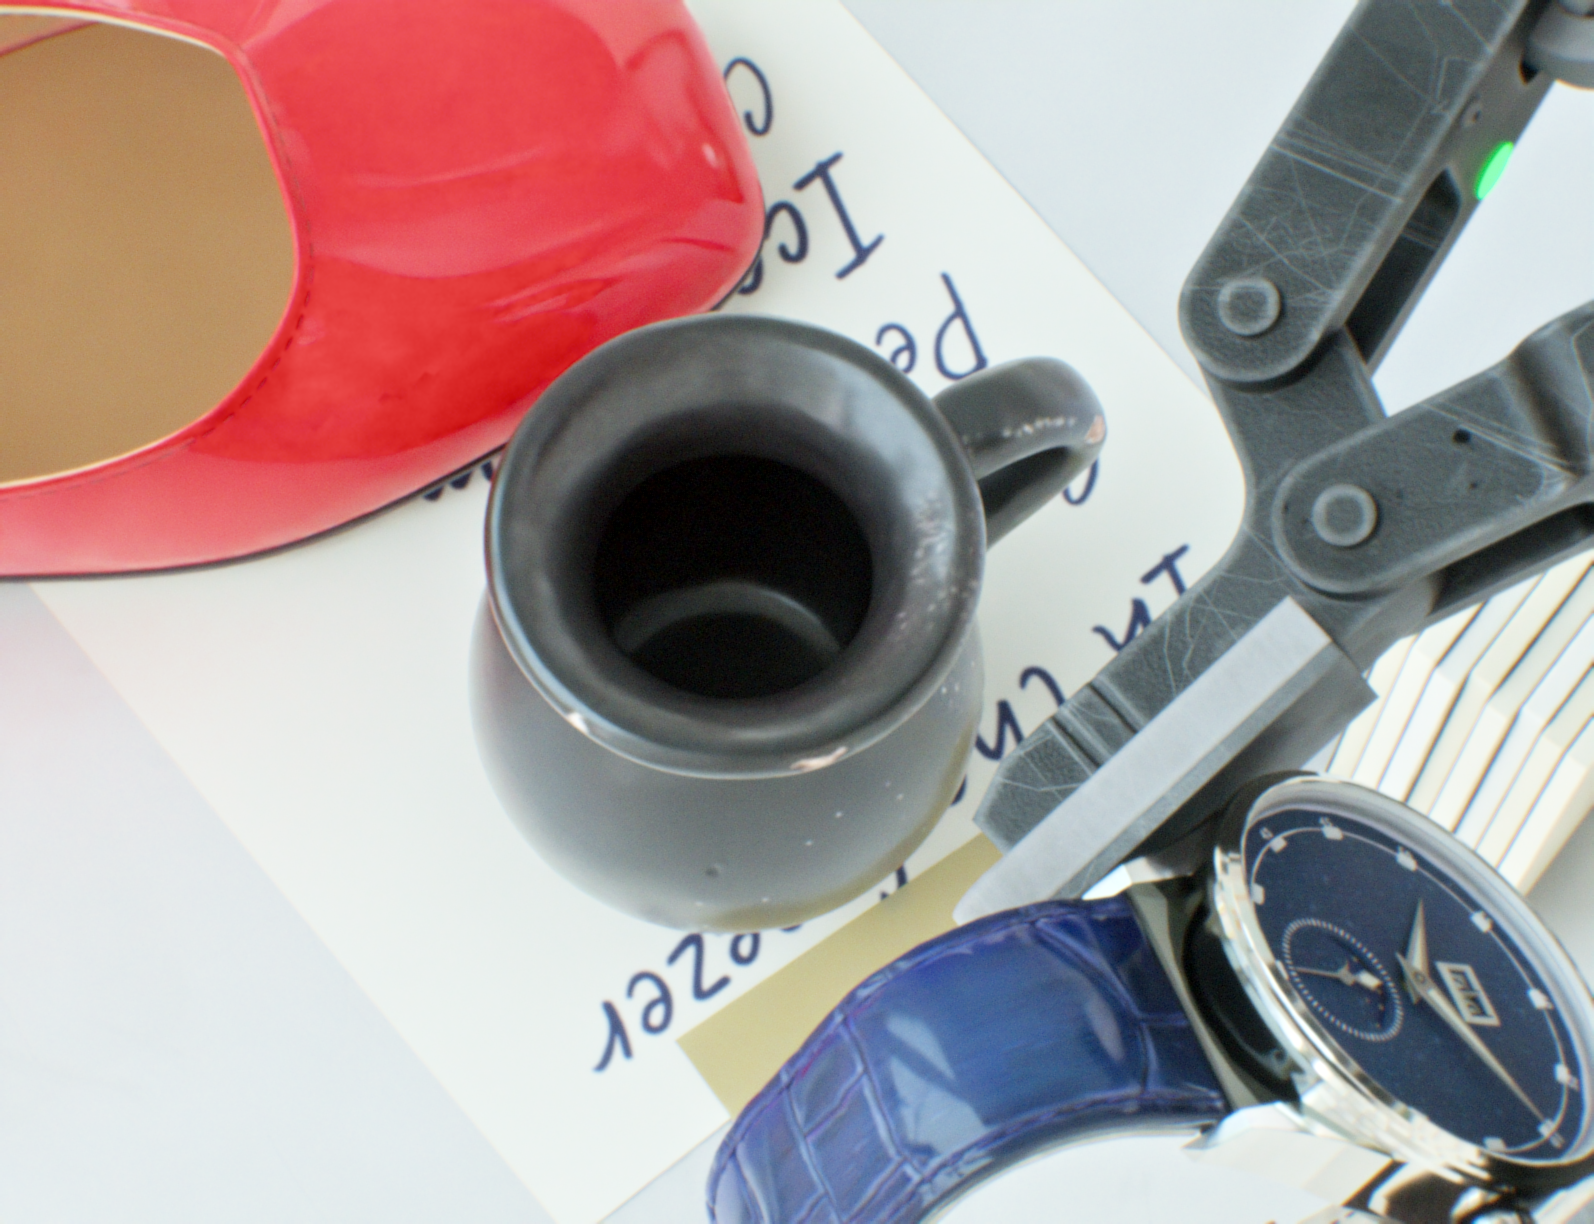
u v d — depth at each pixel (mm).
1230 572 375
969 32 608
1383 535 368
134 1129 557
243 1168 555
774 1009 563
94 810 570
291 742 573
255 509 559
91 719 574
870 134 603
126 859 568
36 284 585
